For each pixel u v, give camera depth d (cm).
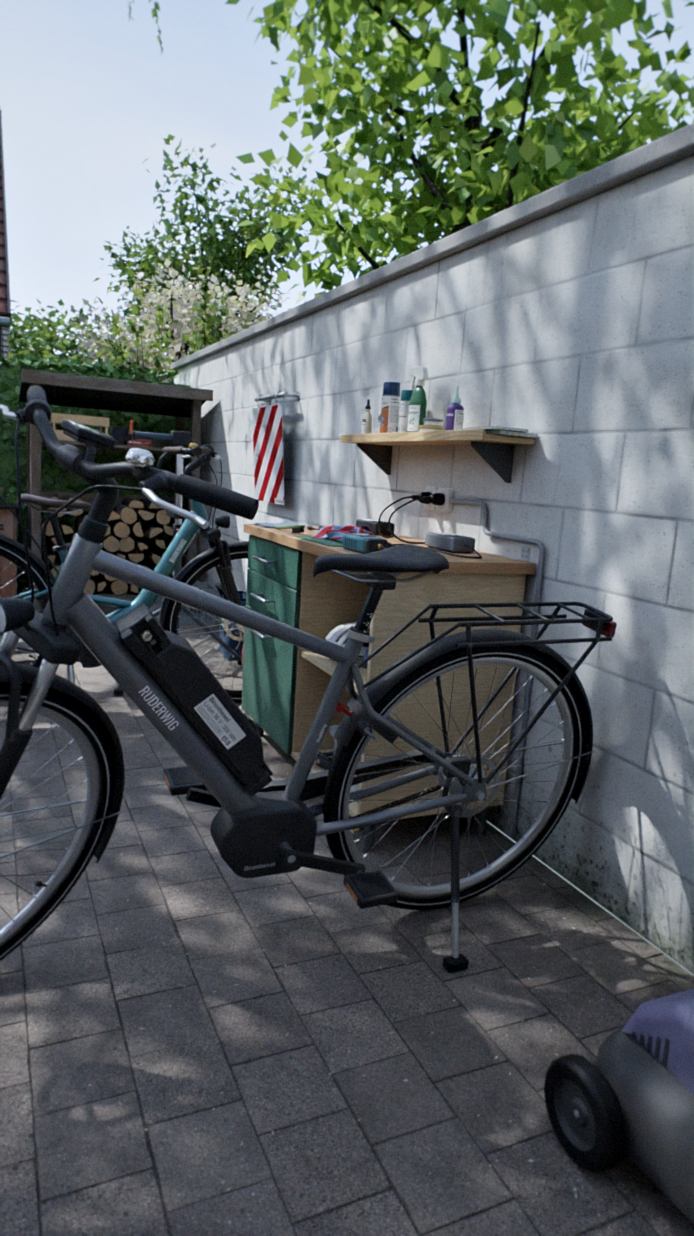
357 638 162.0
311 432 385.3
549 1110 132.0
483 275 251.0
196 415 543.4
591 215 206.2
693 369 177.1
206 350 552.2
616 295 198.3
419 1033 154.5
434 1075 144.0
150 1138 126.7
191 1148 125.4
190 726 153.7
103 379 504.8
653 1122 118.3
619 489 198.1
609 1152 120.1
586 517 209.1
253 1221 114.0
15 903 189.8
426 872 217.6
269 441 417.1
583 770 207.6
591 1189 122.9
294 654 263.4
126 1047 146.0
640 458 191.7
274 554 278.6
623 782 198.1
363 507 333.0
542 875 220.3
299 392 398.4
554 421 220.5
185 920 187.3
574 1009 164.8
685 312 178.9
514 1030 157.2
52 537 535.9
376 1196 119.2
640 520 191.9
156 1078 139.0
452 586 219.8
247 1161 123.7
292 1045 149.0
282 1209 116.1
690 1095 118.3
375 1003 162.4
